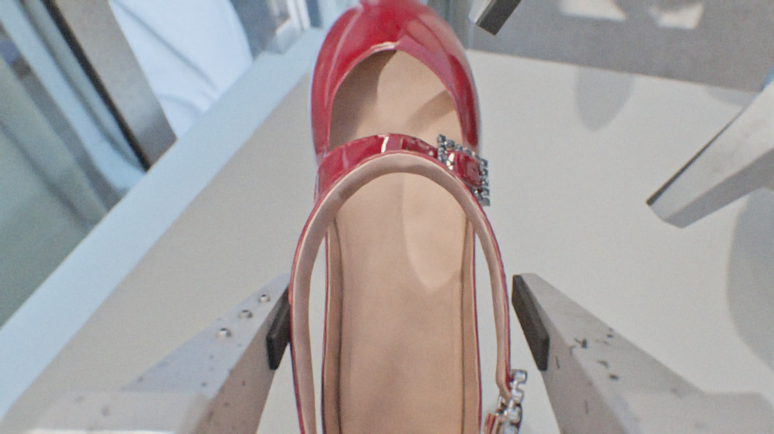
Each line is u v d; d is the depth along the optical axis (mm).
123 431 70
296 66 751
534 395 416
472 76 234
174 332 482
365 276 214
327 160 177
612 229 515
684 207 104
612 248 501
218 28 1239
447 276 214
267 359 116
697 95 636
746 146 95
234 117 686
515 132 620
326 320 172
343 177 138
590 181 559
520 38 1446
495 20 164
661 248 496
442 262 216
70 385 456
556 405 108
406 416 193
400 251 218
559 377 106
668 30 1267
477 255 509
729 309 449
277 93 712
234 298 501
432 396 196
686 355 426
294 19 774
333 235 218
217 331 105
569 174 568
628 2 1259
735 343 429
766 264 475
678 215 106
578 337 103
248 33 2228
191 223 569
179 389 86
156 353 469
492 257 130
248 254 534
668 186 108
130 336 483
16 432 432
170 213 582
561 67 696
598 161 577
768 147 92
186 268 529
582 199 544
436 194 229
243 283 511
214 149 647
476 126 223
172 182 615
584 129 613
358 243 220
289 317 129
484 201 181
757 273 469
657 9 1243
